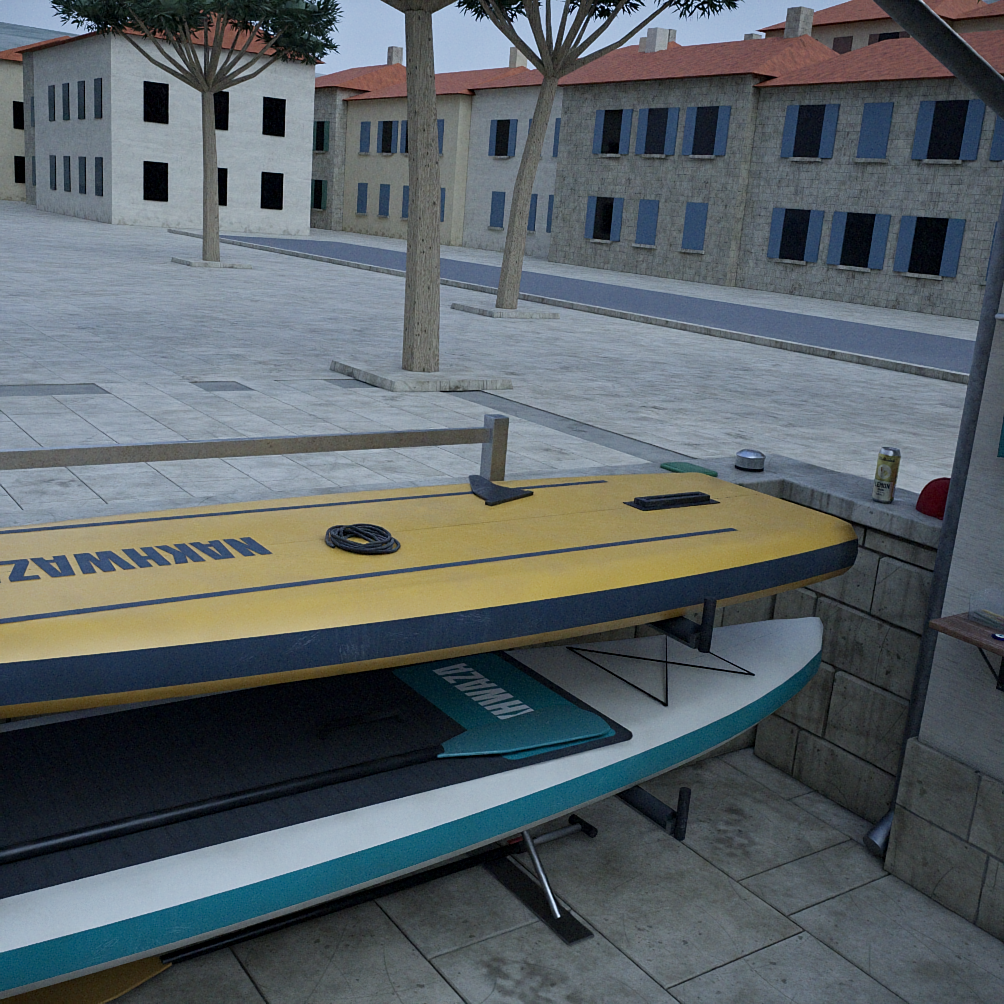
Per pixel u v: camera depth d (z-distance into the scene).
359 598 2.032
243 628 1.907
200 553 2.189
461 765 2.394
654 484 3.074
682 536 2.583
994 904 3.062
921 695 3.305
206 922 1.960
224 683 1.915
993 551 3.008
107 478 6.986
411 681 2.792
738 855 3.369
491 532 2.493
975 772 3.081
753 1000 2.742
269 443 2.680
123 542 2.217
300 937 2.835
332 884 2.102
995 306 3.025
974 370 3.085
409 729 2.538
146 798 2.166
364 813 2.182
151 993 2.598
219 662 1.886
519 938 2.902
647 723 2.679
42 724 2.424
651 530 2.615
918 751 3.223
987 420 2.993
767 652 3.122
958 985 2.861
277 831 2.093
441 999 2.656
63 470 7.085
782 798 3.729
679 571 2.426
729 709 2.858
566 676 2.903
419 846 2.209
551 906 2.990
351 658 2.013
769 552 2.611
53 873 1.911
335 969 2.729
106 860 1.960
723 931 3.002
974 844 3.098
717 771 3.877
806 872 3.310
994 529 3.001
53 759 2.281
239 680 1.925
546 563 2.305
